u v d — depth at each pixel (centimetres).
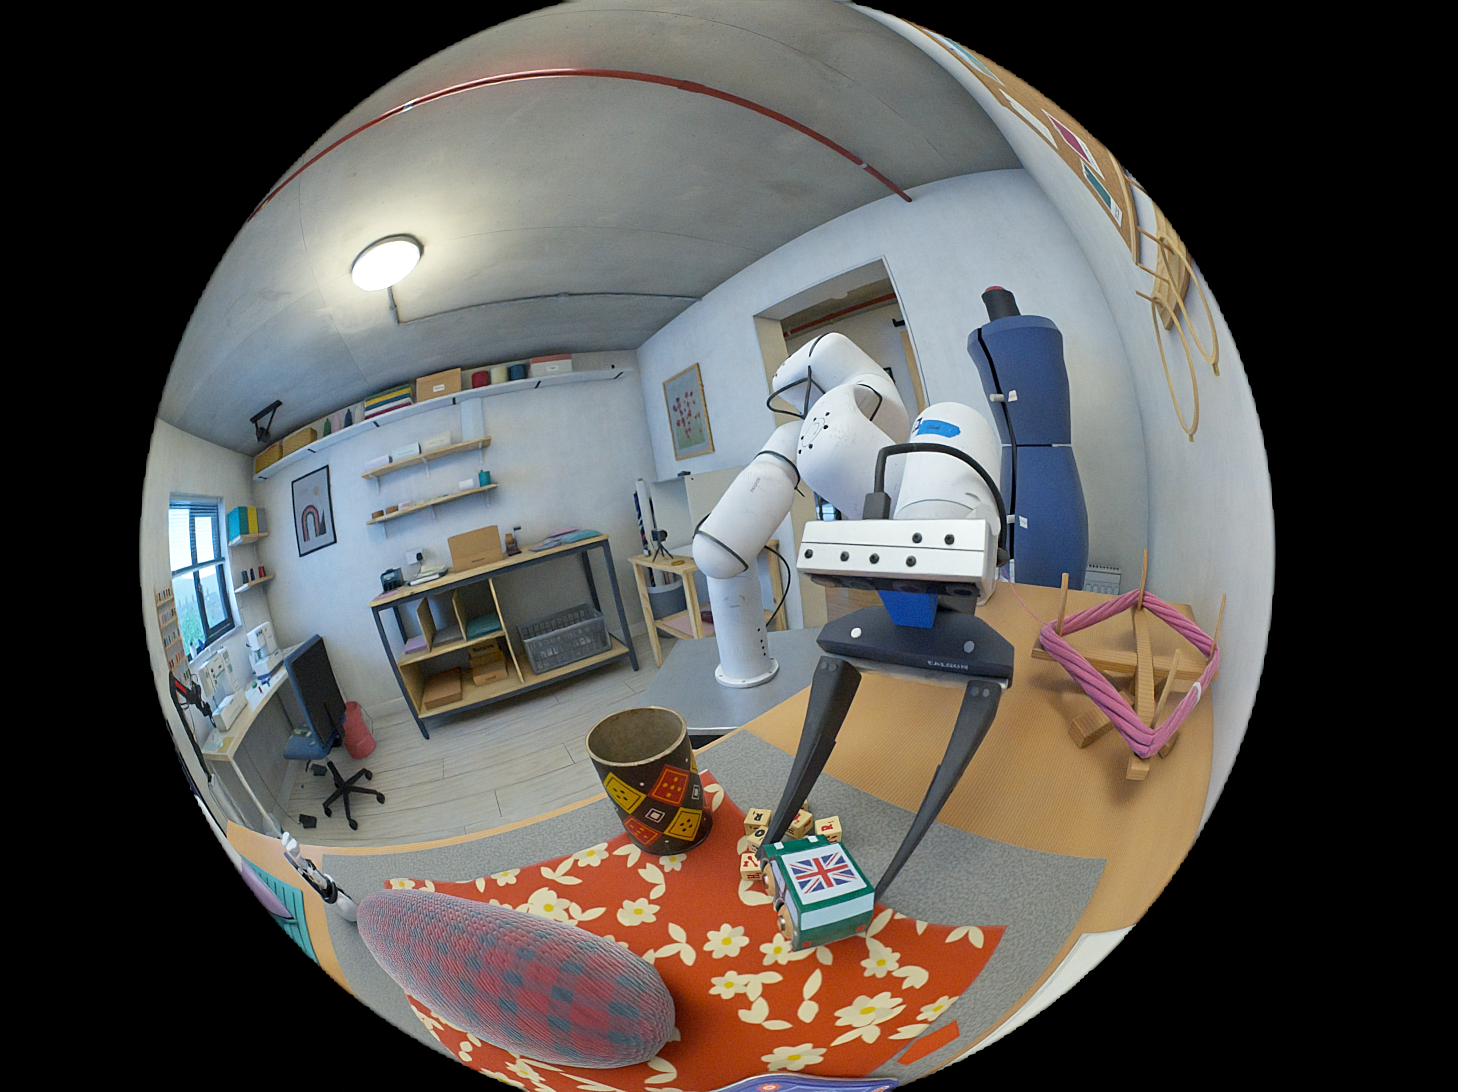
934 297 105.5
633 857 21.5
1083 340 59.7
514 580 263.8
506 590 260.7
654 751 26.7
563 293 166.9
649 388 297.1
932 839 17.2
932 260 97.4
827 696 19.9
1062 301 59.7
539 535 272.4
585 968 7.1
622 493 305.7
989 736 25.8
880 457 17.8
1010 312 53.4
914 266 105.4
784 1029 5.0
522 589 267.5
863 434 26.7
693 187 96.7
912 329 120.0
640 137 60.5
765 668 74.0
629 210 106.6
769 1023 5.8
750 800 26.6
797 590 218.7
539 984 5.1
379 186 25.7
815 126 55.0
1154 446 38.4
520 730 192.5
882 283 196.2
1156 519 44.1
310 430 142.3
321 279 45.5
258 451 110.8
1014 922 6.0
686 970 11.0
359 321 94.5
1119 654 18.9
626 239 129.9
